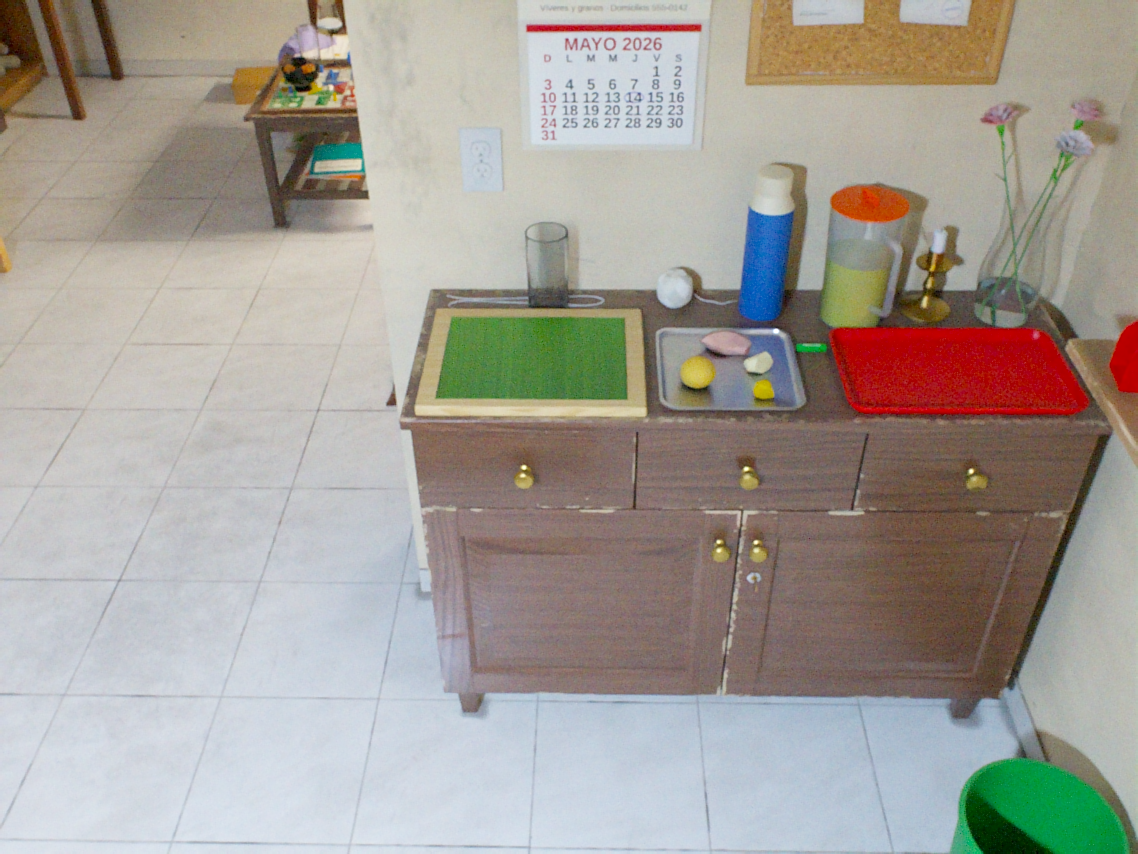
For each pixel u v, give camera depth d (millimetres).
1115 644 1782
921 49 1701
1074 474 1736
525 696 2255
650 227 1915
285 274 3640
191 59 5084
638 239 1930
